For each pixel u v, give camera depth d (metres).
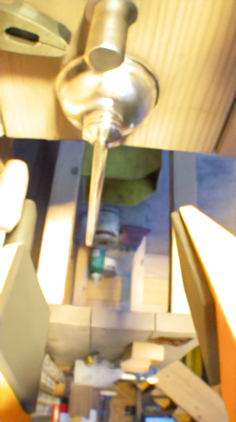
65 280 0.872
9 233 0.463
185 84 0.274
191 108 0.296
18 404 0.064
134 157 1.199
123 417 5.821
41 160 1.608
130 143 0.340
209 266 0.060
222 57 0.247
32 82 0.282
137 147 1.218
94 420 4.037
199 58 0.251
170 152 1.066
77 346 1.008
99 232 1.518
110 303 2.493
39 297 0.088
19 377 0.064
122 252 1.942
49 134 0.336
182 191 0.970
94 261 1.839
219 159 1.726
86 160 1.191
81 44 0.248
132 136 0.332
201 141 0.329
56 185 0.958
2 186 0.396
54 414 1.873
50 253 0.876
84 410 1.649
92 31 0.185
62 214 0.922
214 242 0.067
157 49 0.248
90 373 1.231
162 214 2.200
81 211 2.236
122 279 2.573
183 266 0.078
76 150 1.010
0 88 0.288
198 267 0.064
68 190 0.953
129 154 1.204
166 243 2.521
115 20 0.186
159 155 1.205
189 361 3.908
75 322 0.777
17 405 0.063
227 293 0.052
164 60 0.256
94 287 2.537
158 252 2.651
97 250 1.862
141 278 2.086
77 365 1.238
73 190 0.954
